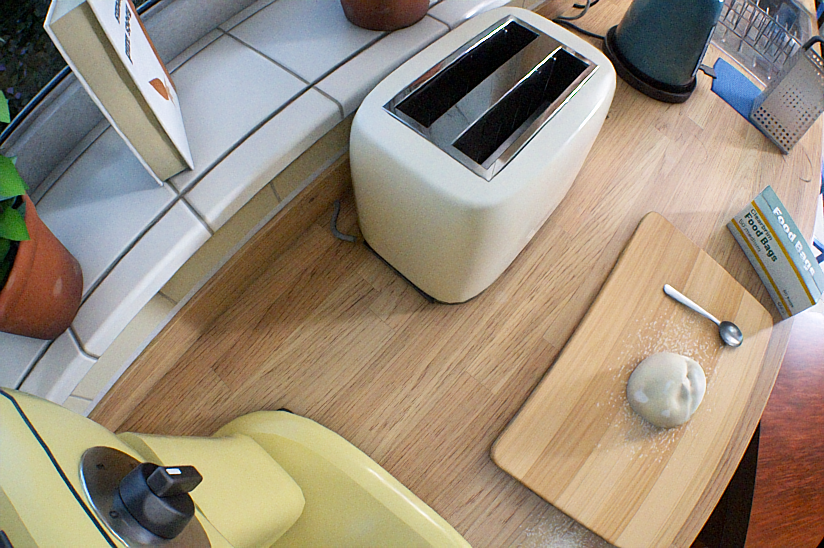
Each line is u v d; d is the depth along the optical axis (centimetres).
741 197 52.6
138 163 34.3
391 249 43.1
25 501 8.3
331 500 35.9
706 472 36.7
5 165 14.8
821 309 136.6
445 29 40.4
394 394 43.4
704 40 48.1
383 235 41.8
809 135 59.4
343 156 47.1
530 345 45.2
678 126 57.4
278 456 37.4
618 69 60.0
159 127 28.3
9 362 26.9
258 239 43.5
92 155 35.1
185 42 39.5
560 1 62.2
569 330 45.7
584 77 34.9
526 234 41.3
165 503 12.8
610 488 37.1
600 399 40.8
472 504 38.9
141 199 32.8
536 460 38.7
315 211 49.2
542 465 38.5
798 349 58.5
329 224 50.7
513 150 31.6
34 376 26.6
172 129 30.3
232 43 40.1
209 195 32.8
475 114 32.9
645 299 44.8
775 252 43.3
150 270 30.4
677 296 44.4
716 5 42.1
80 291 29.0
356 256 49.2
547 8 60.3
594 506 36.5
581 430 39.7
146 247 31.1
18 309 21.4
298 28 40.5
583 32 64.4
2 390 11.4
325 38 39.7
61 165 34.9
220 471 25.9
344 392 43.5
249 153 34.2
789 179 54.5
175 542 13.0
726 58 65.9
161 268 30.8
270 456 37.4
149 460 19.9
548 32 37.4
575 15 67.1
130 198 32.9
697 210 51.6
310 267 48.7
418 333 45.8
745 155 55.9
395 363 44.6
